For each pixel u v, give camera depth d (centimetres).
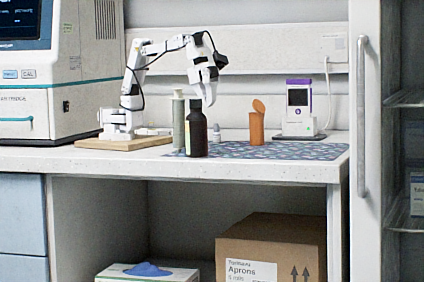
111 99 221.7
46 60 192.8
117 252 217.7
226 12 222.5
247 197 225.6
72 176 182.4
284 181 160.7
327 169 157.1
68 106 198.2
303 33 211.9
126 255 223.1
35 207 184.6
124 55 229.1
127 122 191.2
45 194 185.5
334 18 212.2
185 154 175.4
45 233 185.7
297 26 212.4
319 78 215.6
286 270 181.8
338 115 214.0
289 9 216.1
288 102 198.0
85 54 207.1
